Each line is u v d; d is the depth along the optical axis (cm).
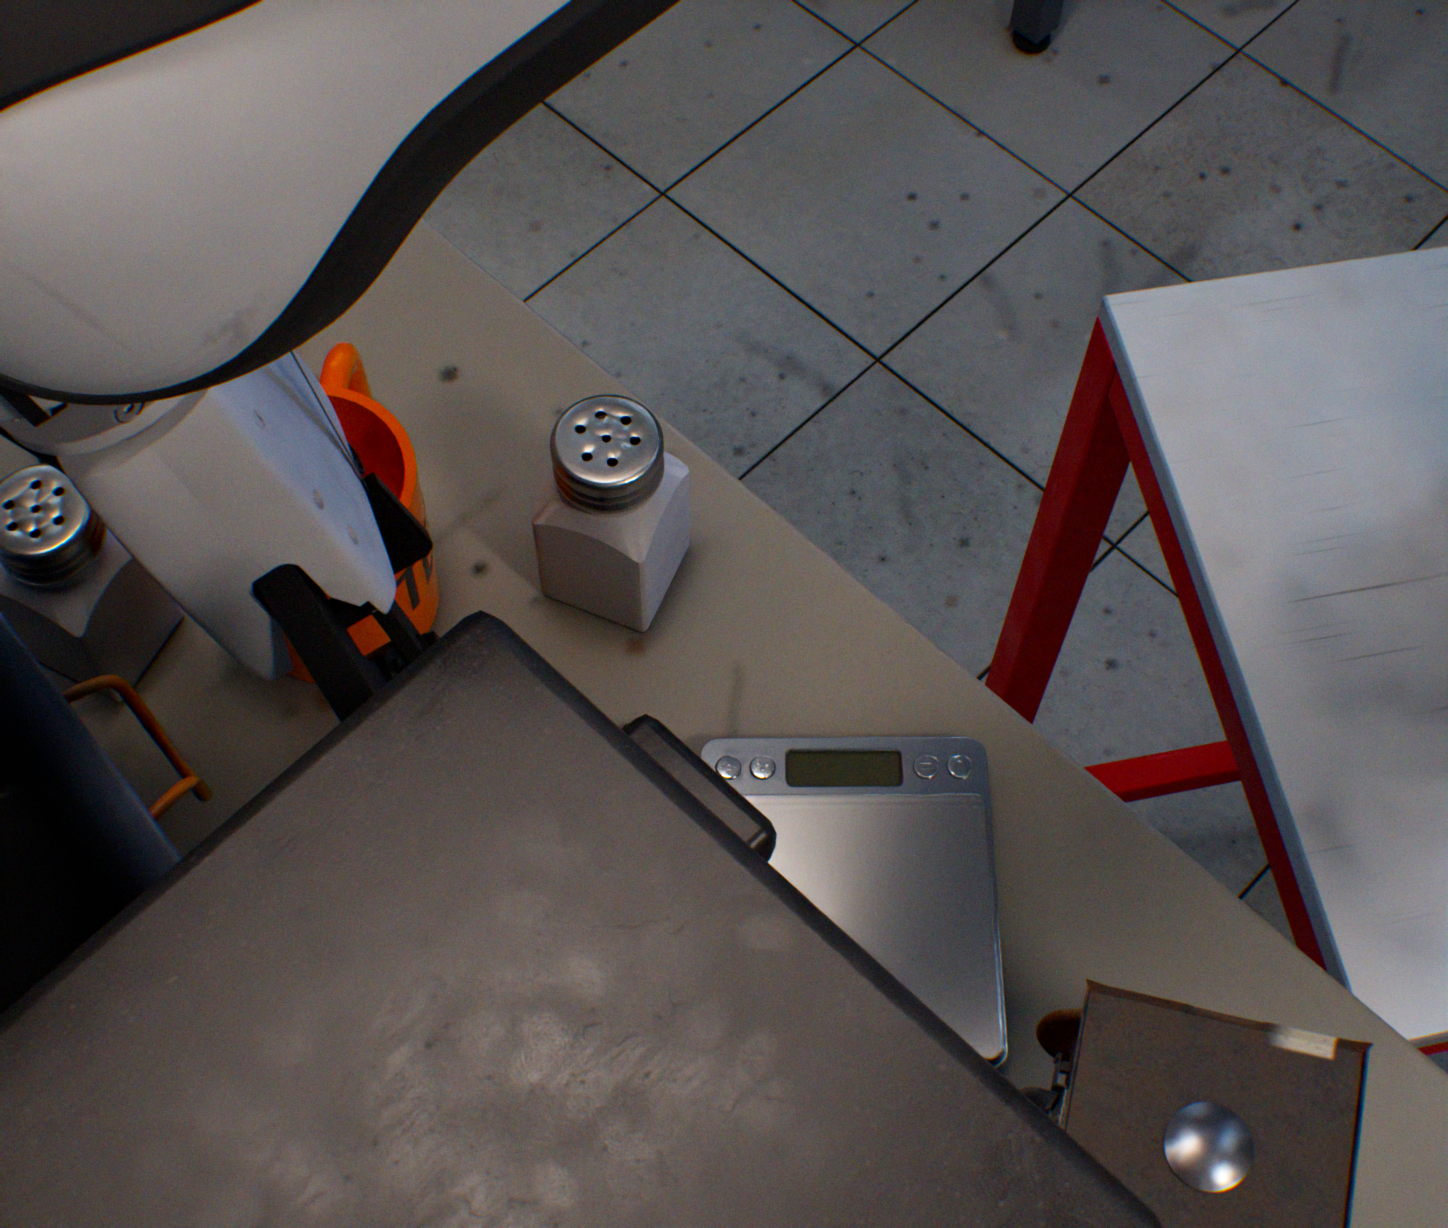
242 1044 35.4
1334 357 90.7
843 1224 34.1
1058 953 69.1
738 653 74.4
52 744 58.0
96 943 36.3
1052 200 199.7
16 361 30.9
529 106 30.5
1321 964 79.3
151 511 47.2
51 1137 34.5
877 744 71.4
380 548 53.7
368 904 36.6
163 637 73.8
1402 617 84.3
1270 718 82.0
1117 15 212.2
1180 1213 51.1
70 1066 35.1
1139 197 200.2
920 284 194.4
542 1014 35.7
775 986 36.0
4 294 29.5
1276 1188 51.4
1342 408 89.4
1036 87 207.0
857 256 195.9
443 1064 35.3
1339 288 92.6
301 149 29.2
